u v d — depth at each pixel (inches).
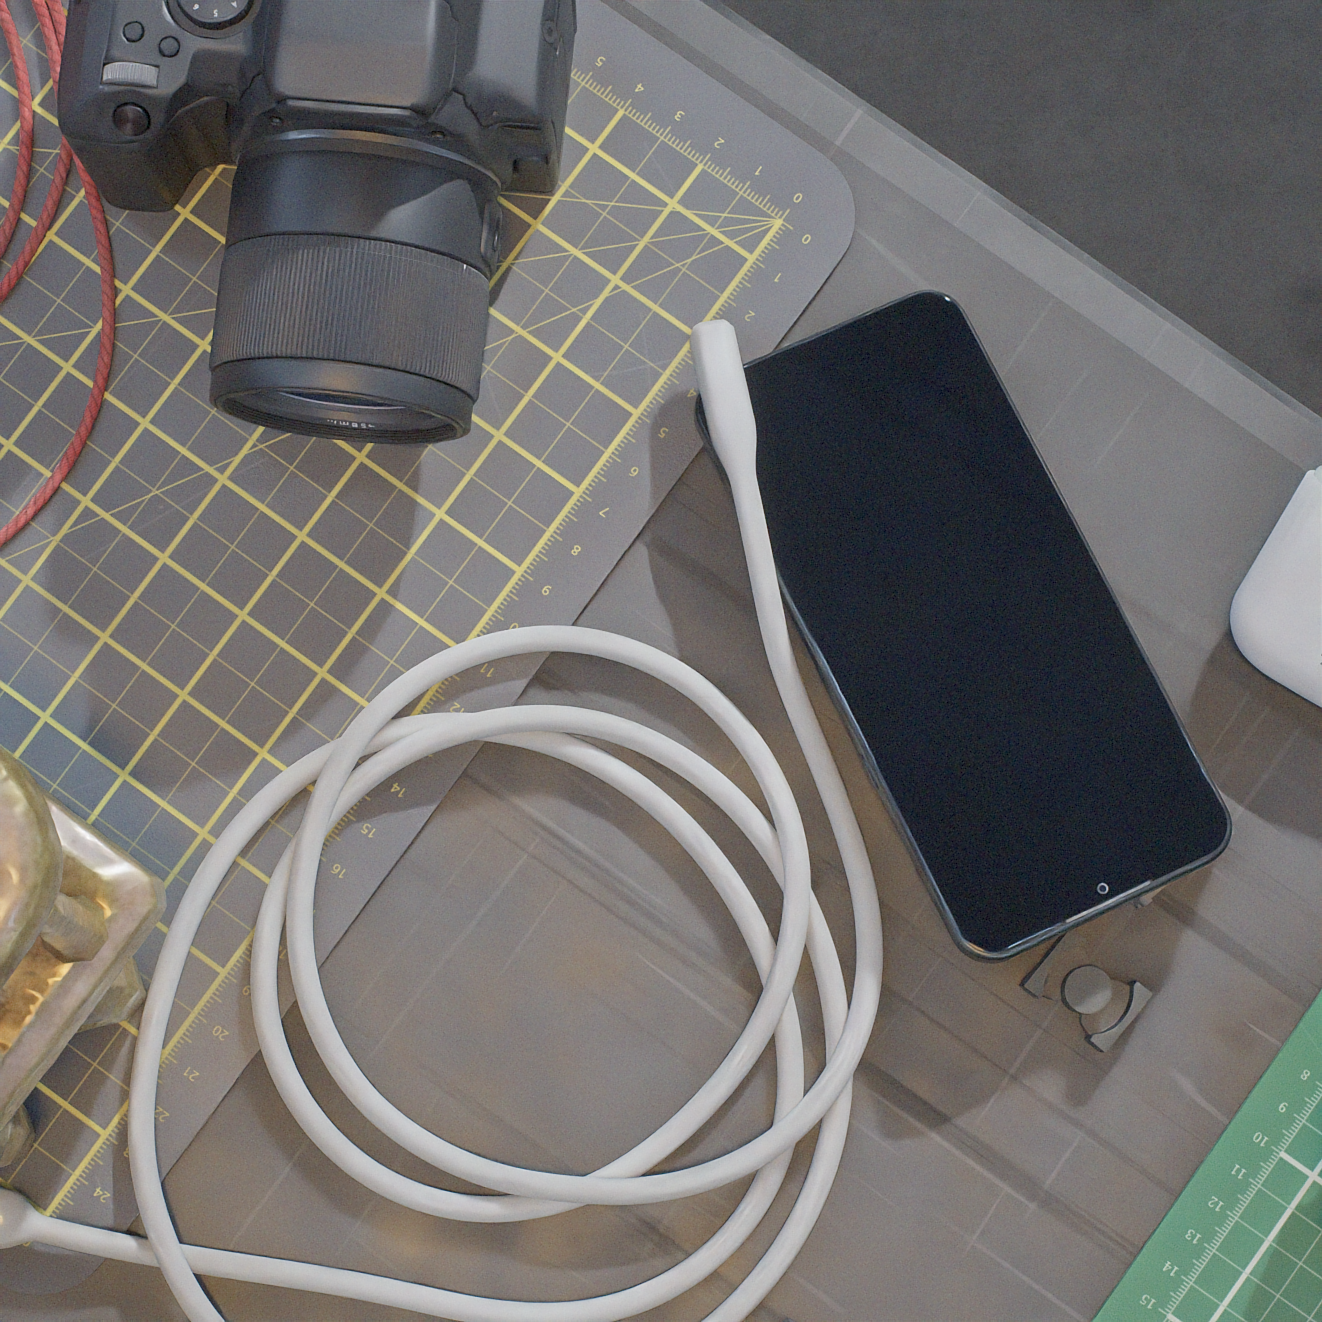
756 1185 29.25
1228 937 29.78
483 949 29.75
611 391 30.31
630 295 30.43
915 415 29.87
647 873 29.84
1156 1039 29.68
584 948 29.75
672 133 30.63
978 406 29.92
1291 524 29.03
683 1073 29.61
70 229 30.48
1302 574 28.93
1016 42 67.47
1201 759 29.08
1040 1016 29.70
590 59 30.72
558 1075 29.61
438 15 27.09
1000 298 30.55
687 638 30.12
